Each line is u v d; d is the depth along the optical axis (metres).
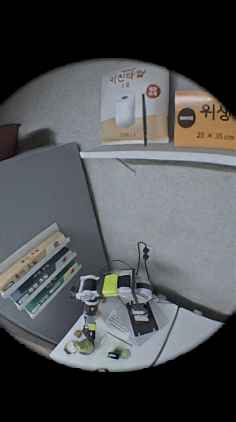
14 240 0.486
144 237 0.765
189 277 0.732
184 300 0.881
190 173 0.453
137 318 0.604
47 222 0.590
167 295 0.967
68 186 0.638
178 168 0.468
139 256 0.851
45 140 0.791
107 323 0.695
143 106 0.293
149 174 0.544
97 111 0.513
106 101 0.370
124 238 0.879
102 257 1.050
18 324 0.561
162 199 0.572
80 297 0.510
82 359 0.556
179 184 0.497
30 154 0.482
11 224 0.466
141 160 0.531
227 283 0.597
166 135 0.353
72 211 0.694
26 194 0.488
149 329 0.625
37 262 0.530
